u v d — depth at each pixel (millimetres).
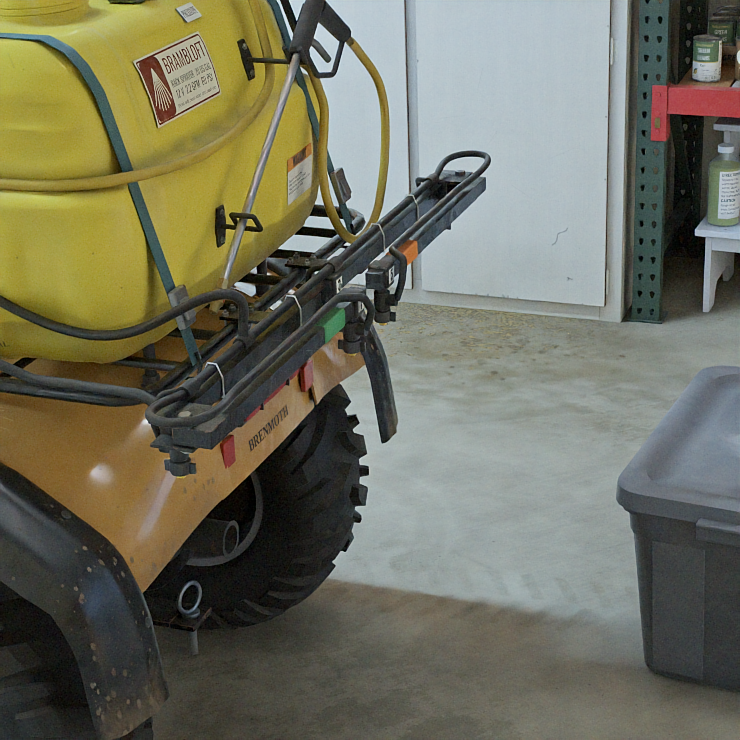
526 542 3781
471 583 3628
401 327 4959
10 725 2455
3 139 2351
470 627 3470
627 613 3498
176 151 2505
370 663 3362
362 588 3624
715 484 3131
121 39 2444
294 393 2898
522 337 4859
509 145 4827
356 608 3552
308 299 2577
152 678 2460
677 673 3253
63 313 2400
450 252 5007
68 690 2483
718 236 4864
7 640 2454
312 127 2902
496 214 4916
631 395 4473
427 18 4769
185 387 2241
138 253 2384
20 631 2472
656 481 3158
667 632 3220
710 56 4693
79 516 2454
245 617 3395
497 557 3725
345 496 3286
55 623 2520
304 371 2904
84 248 2348
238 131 2591
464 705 3221
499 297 5030
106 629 2385
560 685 3271
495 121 4814
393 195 5000
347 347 2608
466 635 3443
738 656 3179
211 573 3399
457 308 5074
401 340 4869
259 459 2775
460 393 4521
